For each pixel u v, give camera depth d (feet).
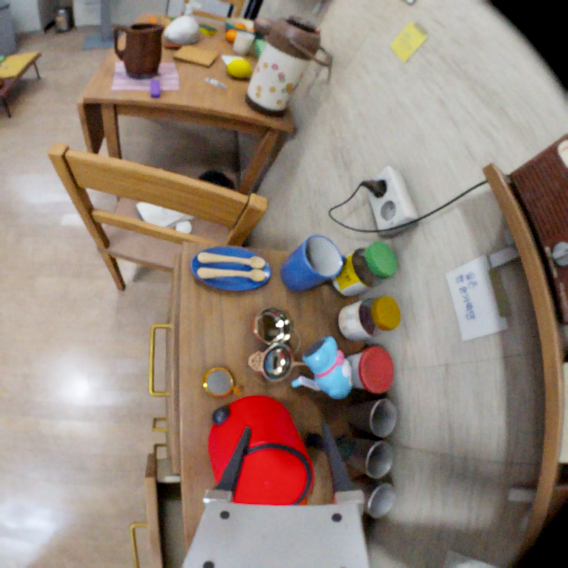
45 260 3.634
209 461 1.155
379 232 1.401
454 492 0.797
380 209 1.382
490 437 0.718
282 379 1.334
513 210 0.524
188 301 1.371
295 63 1.794
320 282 1.364
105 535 2.676
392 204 1.333
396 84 1.215
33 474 2.688
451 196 1.007
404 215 1.206
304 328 1.505
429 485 0.953
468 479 0.753
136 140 4.764
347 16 1.469
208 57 2.518
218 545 0.332
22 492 2.534
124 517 2.855
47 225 3.793
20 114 4.254
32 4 3.898
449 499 0.807
